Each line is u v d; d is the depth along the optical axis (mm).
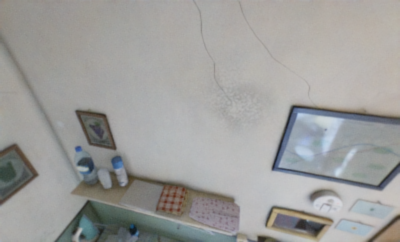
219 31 620
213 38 636
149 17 647
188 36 652
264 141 814
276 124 756
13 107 921
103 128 1001
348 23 532
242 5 566
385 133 667
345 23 533
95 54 776
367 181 795
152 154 1032
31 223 1088
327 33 555
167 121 880
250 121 777
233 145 866
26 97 968
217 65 683
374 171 761
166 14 630
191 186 1106
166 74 750
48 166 1132
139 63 752
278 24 570
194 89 758
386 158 718
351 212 921
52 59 842
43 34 783
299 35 573
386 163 730
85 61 806
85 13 693
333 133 712
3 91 877
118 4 648
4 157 909
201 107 796
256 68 656
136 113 898
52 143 1136
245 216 1145
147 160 1071
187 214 992
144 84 800
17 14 762
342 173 802
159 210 1007
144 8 635
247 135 818
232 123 803
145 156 1056
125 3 641
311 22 549
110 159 1151
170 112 848
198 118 830
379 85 598
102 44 744
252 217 1134
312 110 673
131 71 780
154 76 768
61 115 1035
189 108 813
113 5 654
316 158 791
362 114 648
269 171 901
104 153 1132
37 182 1082
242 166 924
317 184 876
